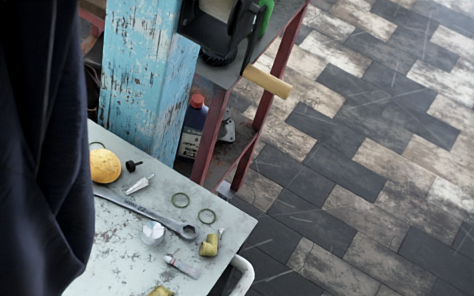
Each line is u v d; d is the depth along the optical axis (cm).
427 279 245.1
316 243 246.6
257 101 284.0
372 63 308.6
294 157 269.0
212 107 157.9
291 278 236.5
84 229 90.9
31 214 74.7
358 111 289.4
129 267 124.9
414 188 269.0
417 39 323.1
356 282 239.7
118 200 132.2
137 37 127.6
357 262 244.6
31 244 77.1
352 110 289.3
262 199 254.5
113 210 131.6
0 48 56.4
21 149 66.1
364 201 261.4
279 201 255.2
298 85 293.3
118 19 127.3
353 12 328.0
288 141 273.5
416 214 261.6
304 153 271.1
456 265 250.6
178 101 146.6
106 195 132.5
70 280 94.0
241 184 241.1
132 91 138.4
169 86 136.1
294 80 294.7
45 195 76.5
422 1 340.8
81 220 89.1
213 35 124.0
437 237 256.7
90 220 91.5
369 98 295.1
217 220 133.9
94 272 123.3
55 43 61.4
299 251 243.5
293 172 264.5
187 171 202.2
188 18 123.7
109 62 136.5
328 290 236.0
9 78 59.4
